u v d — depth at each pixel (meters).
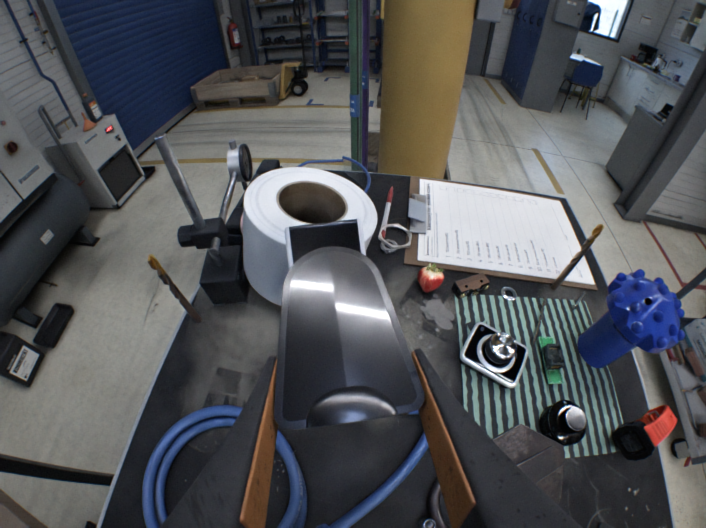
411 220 0.472
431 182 0.546
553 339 0.336
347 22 4.008
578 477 0.229
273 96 3.289
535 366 0.315
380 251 0.443
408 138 0.783
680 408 0.894
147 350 1.377
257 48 4.111
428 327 0.360
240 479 0.067
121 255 1.830
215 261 0.353
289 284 0.128
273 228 0.285
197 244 0.317
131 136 2.600
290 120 3.051
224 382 0.319
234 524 0.056
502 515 0.054
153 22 2.422
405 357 0.112
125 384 1.250
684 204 1.722
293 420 0.100
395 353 0.113
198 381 0.319
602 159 2.604
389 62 0.666
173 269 1.732
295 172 0.361
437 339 0.349
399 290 0.397
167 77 2.897
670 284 1.521
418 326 0.362
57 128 1.801
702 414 0.860
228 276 0.350
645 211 1.846
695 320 1.064
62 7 1.435
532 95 3.271
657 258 1.680
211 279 0.347
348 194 0.356
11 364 1.077
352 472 0.258
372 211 0.346
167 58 2.806
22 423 1.046
